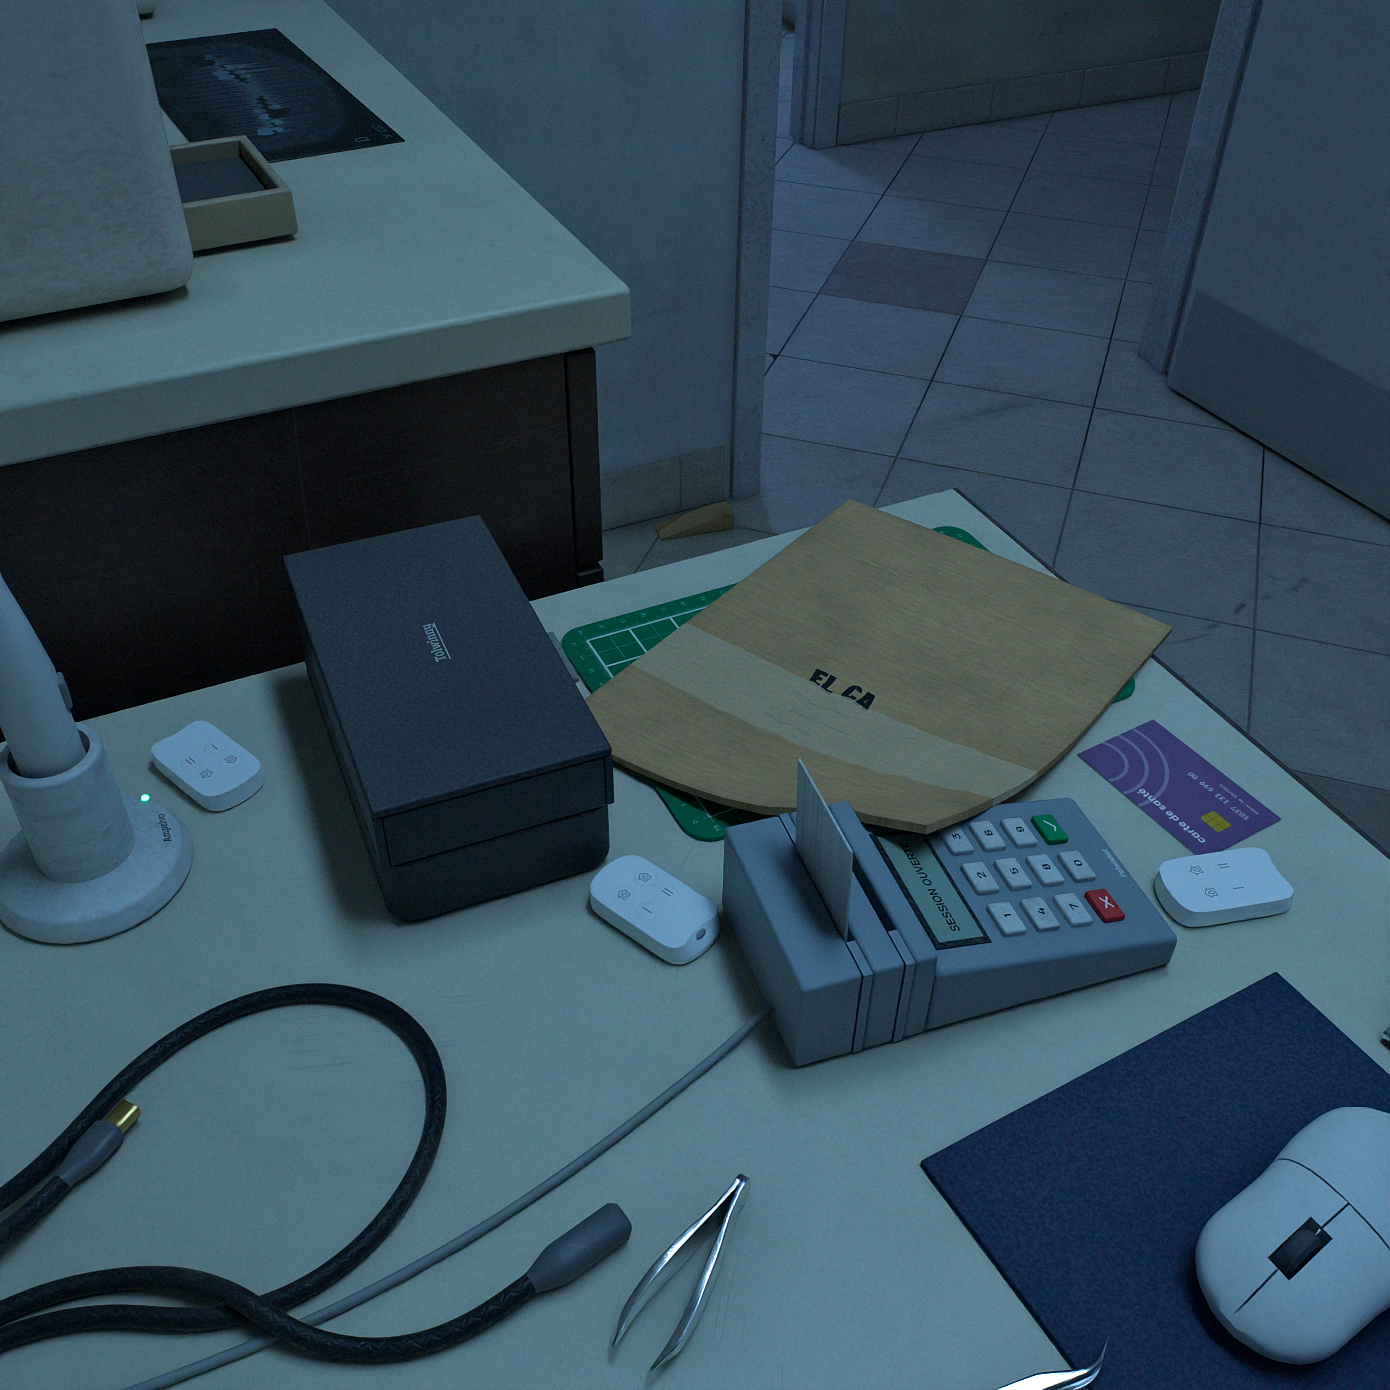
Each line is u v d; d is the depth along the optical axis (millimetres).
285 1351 471
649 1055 565
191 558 736
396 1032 571
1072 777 695
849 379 2599
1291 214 2231
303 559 699
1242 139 2271
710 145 1893
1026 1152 530
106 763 597
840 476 2332
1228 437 2454
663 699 725
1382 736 1847
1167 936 590
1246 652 1981
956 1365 471
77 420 662
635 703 723
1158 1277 493
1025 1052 569
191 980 590
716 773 676
